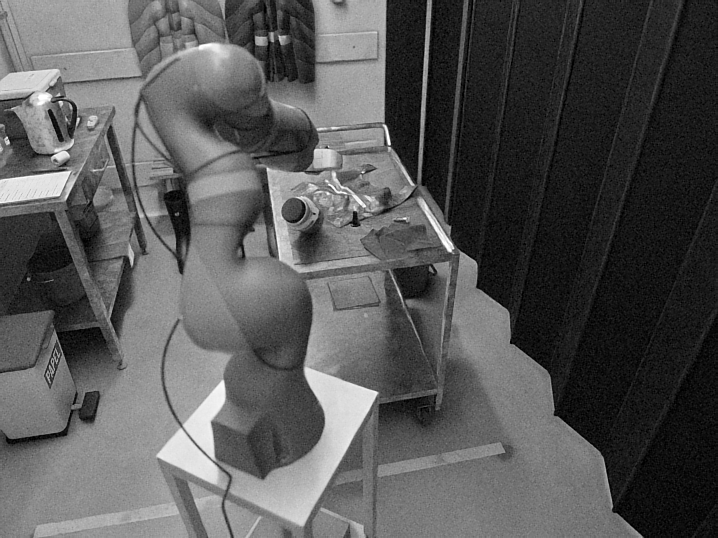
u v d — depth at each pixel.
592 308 1.843
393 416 2.219
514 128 2.292
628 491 1.759
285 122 1.217
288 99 3.351
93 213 2.844
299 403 1.111
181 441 1.184
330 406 1.260
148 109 0.956
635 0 1.522
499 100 2.515
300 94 3.347
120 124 3.229
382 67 3.351
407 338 2.252
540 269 2.220
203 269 0.928
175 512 1.882
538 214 2.118
